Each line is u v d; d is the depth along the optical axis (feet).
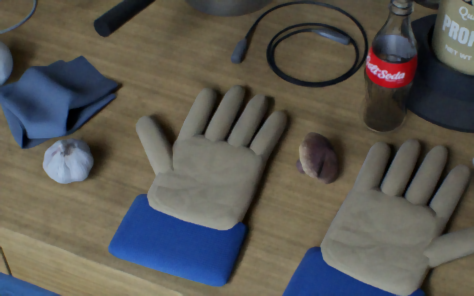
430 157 2.972
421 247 2.720
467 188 2.969
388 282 2.644
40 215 2.899
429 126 3.151
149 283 2.734
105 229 2.862
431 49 3.238
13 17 3.536
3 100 3.137
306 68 3.344
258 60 3.373
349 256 2.702
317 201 2.934
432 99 3.193
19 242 2.883
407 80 2.917
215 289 2.715
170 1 3.599
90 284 3.235
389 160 3.049
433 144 3.096
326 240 2.754
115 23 2.986
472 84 3.120
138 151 3.077
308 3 3.580
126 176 3.005
